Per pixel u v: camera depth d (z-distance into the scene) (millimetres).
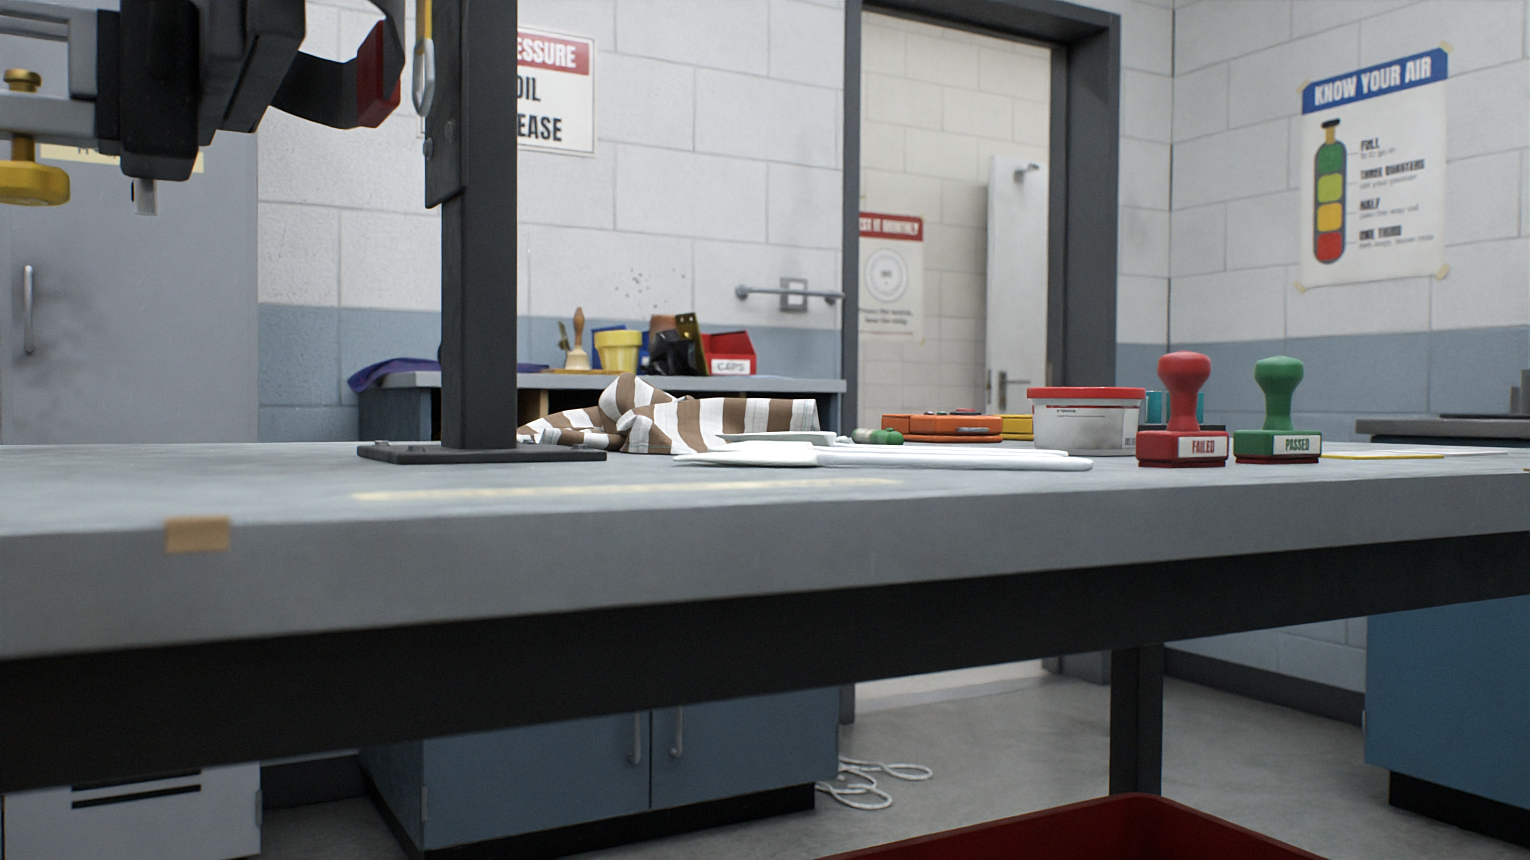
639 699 523
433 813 2108
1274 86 3519
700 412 984
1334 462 853
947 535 546
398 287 2659
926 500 539
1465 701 2422
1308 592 749
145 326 2022
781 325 3154
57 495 474
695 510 482
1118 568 666
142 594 384
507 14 789
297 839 2385
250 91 741
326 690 457
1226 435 777
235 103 771
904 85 5464
